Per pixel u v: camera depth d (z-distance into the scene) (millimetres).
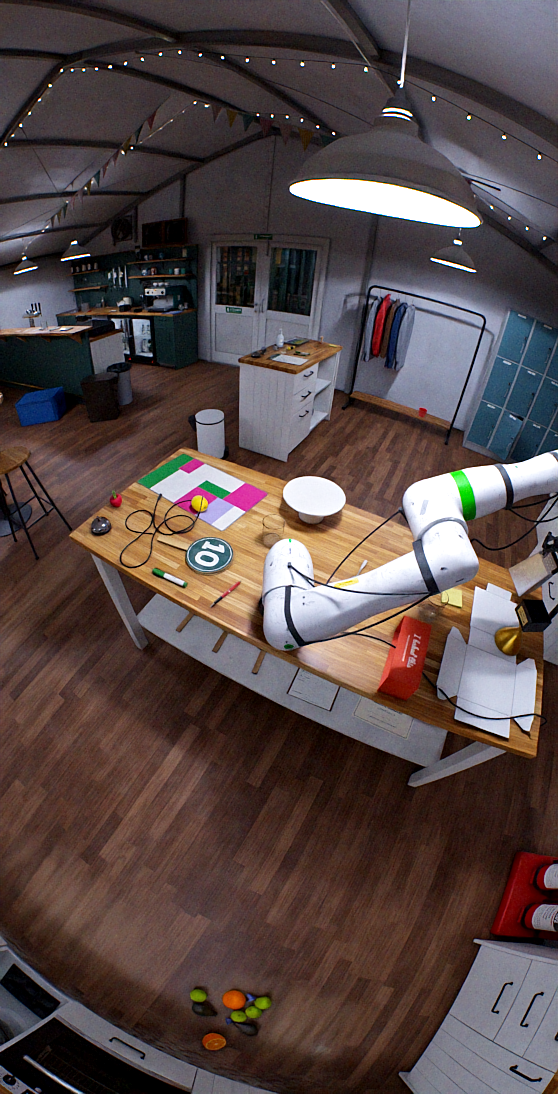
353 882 1138
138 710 1656
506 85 374
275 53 666
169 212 3832
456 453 3884
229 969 791
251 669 1680
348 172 362
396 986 718
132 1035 413
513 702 912
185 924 933
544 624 910
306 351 3141
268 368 2780
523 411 3368
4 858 930
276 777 1498
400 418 4376
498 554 2725
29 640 1822
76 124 1374
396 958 836
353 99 1080
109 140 1886
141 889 1021
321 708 1566
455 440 4135
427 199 536
